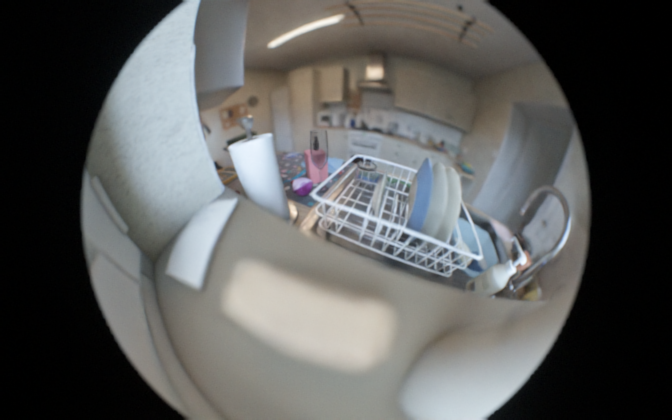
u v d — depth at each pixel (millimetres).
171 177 76
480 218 377
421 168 215
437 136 1660
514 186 468
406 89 1248
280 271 92
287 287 55
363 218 377
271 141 212
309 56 1286
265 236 116
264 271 60
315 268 96
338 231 308
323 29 512
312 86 1638
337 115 2004
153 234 51
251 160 191
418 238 249
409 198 277
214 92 196
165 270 51
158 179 54
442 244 163
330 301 52
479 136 854
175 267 57
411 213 220
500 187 657
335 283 88
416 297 75
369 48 934
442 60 550
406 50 717
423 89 1104
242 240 110
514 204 527
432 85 980
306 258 103
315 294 54
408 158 1776
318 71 1518
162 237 69
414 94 1241
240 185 376
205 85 140
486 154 757
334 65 1558
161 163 53
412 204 222
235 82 235
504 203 655
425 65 894
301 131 2388
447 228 167
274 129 2525
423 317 61
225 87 216
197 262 73
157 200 58
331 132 2119
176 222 96
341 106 2166
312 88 1666
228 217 126
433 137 1716
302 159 718
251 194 240
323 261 101
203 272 69
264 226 126
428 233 194
